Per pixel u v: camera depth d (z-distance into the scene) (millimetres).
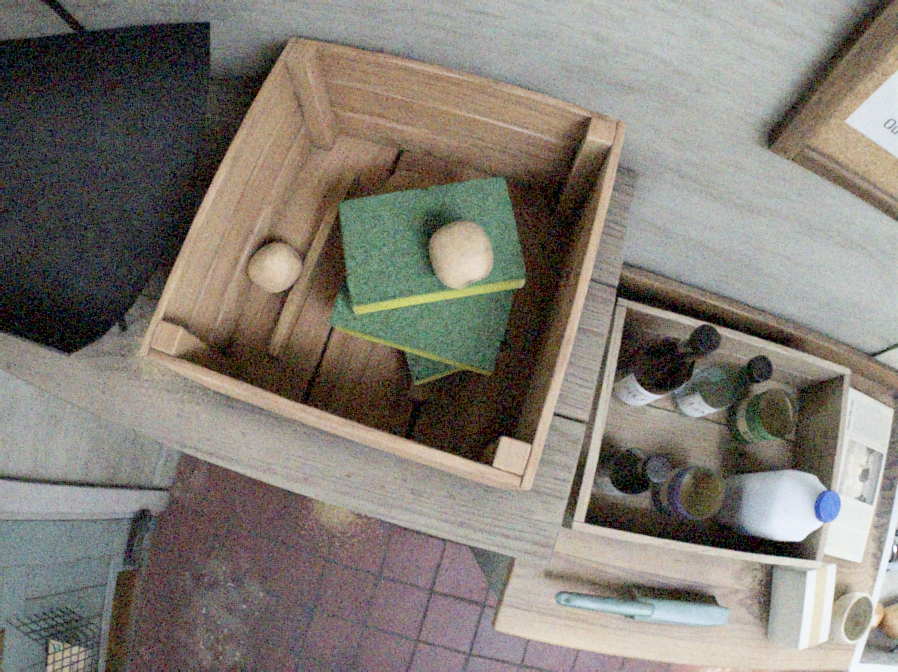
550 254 599
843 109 392
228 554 1705
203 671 1621
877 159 424
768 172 548
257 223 555
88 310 504
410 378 572
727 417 891
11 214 575
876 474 866
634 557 858
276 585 1689
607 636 833
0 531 899
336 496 561
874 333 781
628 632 834
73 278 535
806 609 727
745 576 850
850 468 870
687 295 873
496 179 505
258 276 551
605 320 599
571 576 852
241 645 1646
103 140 579
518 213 608
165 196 578
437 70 472
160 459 1641
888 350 802
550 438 575
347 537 1724
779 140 467
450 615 1682
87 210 577
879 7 277
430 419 565
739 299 866
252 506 1737
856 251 604
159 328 422
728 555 715
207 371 418
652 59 461
